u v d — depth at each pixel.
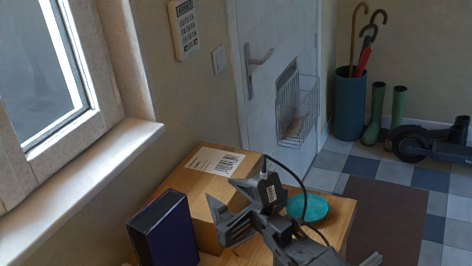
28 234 0.842
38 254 0.877
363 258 2.089
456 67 2.633
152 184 1.203
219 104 1.495
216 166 1.245
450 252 2.074
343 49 2.895
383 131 3.008
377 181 2.558
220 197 1.127
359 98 2.773
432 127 2.884
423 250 2.101
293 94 2.210
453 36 2.551
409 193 2.443
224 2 1.412
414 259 2.054
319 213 1.198
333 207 1.223
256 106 1.800
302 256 0.663
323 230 1.153
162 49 1.150
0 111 0.841
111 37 1.088
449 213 2.290
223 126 1.549
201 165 1.257
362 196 2.461
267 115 1.932
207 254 1.123
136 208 1.153
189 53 1.229
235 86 1.568
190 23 1.210
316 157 2.830
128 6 1.011
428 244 2.129
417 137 2.577
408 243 2.139
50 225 0.858
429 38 2.617
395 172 2.620
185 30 1.187
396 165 2.676
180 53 1.194
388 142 2.785
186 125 1.319
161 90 1.174
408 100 2.875
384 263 2.052
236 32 1.503
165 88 1.189
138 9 1.038
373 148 2.851
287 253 0.680
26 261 0.852
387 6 2.630
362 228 2.254
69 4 0.952
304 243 0.685
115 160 1.031
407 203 2.377
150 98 1.136
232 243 0.734
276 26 1.866
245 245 1.136
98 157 1.049
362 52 2.746
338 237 1.127
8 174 0.864
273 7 1.803
